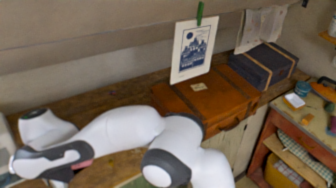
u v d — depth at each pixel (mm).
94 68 1218
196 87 1319
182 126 617
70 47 939
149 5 907
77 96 1190
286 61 1834
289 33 2079
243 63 1657
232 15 1594
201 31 746
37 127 627
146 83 1440
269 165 1913
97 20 823
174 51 704
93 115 1132
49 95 1089
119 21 922
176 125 613
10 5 526
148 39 1337
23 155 545
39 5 577
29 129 618
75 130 673
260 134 1927
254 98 1389
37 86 1026
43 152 544
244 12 864
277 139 1883
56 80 1084
